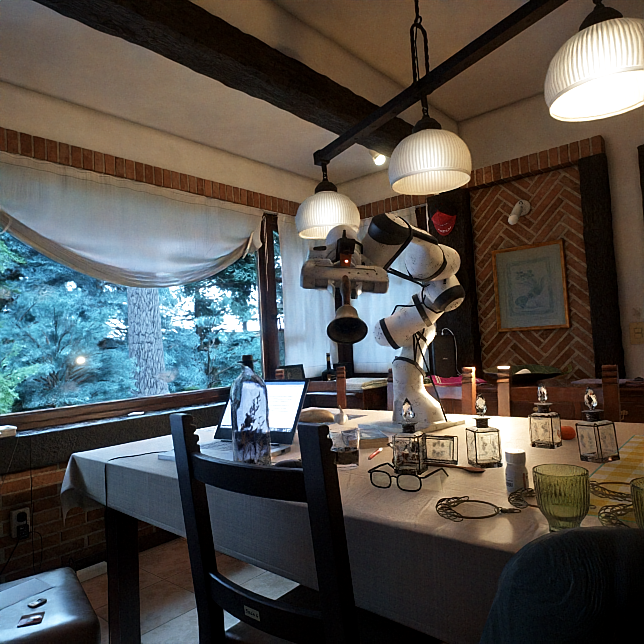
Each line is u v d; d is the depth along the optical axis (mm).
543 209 3273
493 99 3341
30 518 2418
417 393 1838
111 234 2844
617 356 2918
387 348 4093
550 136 3258
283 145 3472
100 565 2563
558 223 3216
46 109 2631
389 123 2853
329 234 1310
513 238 3399
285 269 3917
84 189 2759
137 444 1829
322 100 2420
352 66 2710
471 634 790
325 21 2436
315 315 4137
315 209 2013
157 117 2957
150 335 11321
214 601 1102
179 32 1832
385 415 2198
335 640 855
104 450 1746
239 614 996
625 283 2989
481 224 3542
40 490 2460
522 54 2822
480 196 3547
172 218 3187
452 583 811
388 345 1848
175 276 3109
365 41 2616
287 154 3638
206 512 1103
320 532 849
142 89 2636
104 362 10210
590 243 3002
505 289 3424
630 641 243
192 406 3132
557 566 276
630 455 1266
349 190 4312
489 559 771
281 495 892
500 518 886
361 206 4206
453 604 810
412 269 1455
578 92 1368
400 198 3963
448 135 1582
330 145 2070
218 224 3426
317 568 863
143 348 11277
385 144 2949
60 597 1329
